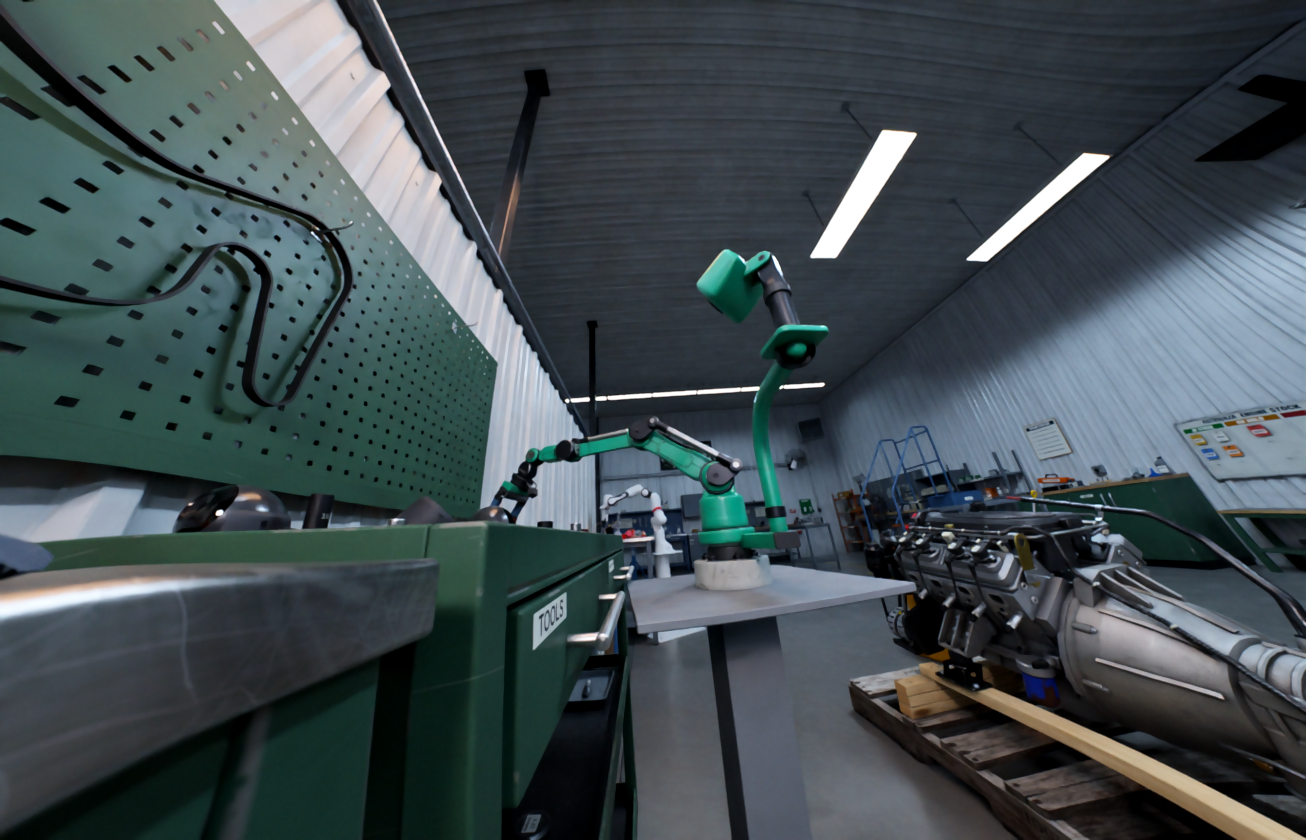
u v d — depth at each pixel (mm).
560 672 222
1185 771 645
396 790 118
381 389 654
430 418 822
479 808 102
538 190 3117
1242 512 2204
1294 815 658
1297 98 1862
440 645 118
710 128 2704
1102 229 3056
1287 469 2151
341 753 65
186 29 311
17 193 221
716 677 514
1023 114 2540
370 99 626
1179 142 2479
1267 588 591
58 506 244
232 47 351
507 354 1471
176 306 311
